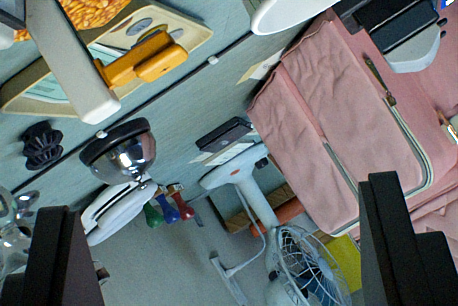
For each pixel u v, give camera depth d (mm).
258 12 375
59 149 808
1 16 341
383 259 151
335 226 1127
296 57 1017
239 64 986
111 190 1180
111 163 932
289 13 426
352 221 1093
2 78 612
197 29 746
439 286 154
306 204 1167
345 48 928
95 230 1251
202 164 1542
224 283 1864
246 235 2284
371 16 730
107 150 936
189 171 1532
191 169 1523
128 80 379
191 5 698
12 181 897
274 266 1634
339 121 999
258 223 2126
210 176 1672
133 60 367
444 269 157
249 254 2196
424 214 1035
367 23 731
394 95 920
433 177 918
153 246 1613
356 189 1056
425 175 917
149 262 1547
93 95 367
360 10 732
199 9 719
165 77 858
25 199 974
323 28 943
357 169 1015
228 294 1846
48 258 159
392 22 726
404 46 724
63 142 868
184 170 1489
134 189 1194
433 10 719
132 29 653
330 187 1091
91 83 368
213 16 760
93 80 368
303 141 1090
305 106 1069
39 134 751
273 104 1115
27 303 150
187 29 737
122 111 887
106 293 1311
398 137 919
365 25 732
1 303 163
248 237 2290
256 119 1179
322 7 430
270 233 1700
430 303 140
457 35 897
